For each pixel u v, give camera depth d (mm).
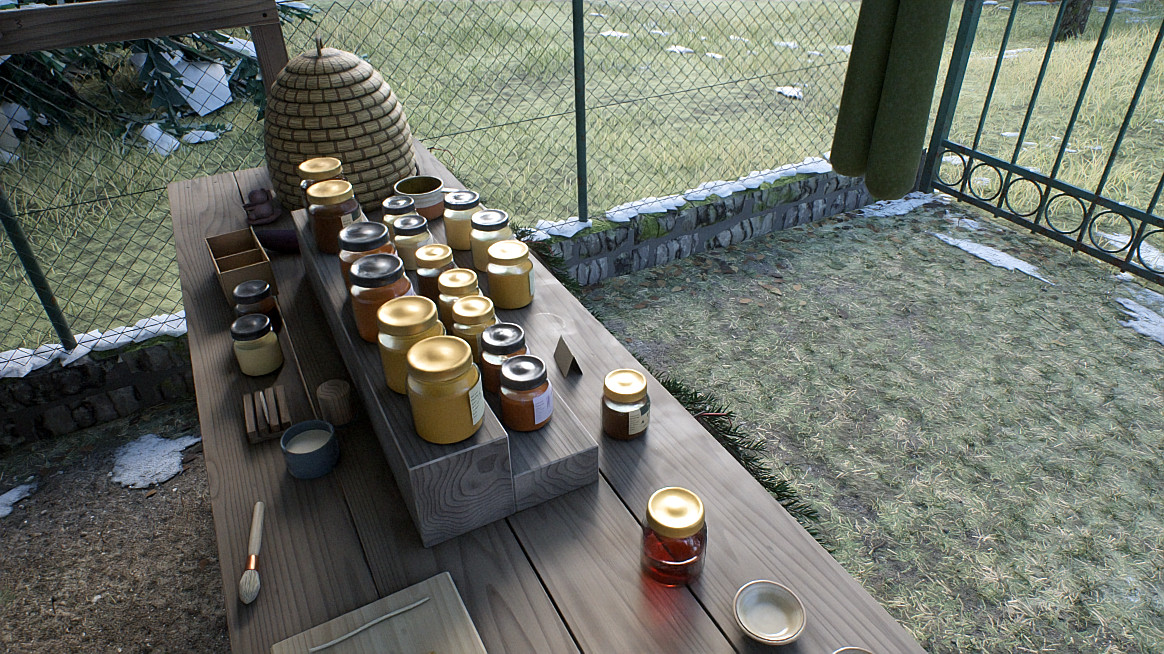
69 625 1709
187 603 1750
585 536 873
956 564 1781
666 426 1029
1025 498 1956
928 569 1779
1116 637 1621
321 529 892
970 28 3127
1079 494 1963
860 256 3046
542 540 870
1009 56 6759
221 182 1793
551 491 913
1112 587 1719
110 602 1757
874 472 2046
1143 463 2050
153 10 1598
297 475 957
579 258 2839
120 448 2193
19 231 2036
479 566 841
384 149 1590
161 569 1833
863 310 2721
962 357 2470
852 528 1887
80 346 2254
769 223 3210
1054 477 2015
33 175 3972
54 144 4426
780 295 2820
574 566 838
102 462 2153
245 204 1567
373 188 1604
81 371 2189
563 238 2830
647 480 945
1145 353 2464
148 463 2136
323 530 890
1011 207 3388
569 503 916
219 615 1721
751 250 3113
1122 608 1679
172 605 1746
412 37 6461
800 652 745
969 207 3400
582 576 827
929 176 3496
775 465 2078
